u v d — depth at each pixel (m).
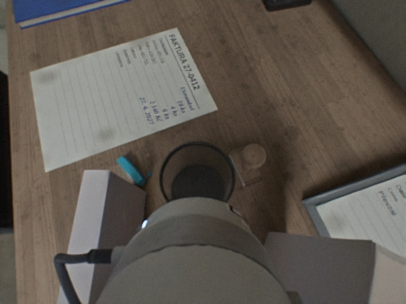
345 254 0.128
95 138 0.336
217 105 0.356
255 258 0.073
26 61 0.392
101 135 0.337
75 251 0.162
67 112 0.353
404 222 0.284
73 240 0.166
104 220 0.176
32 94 0.367
